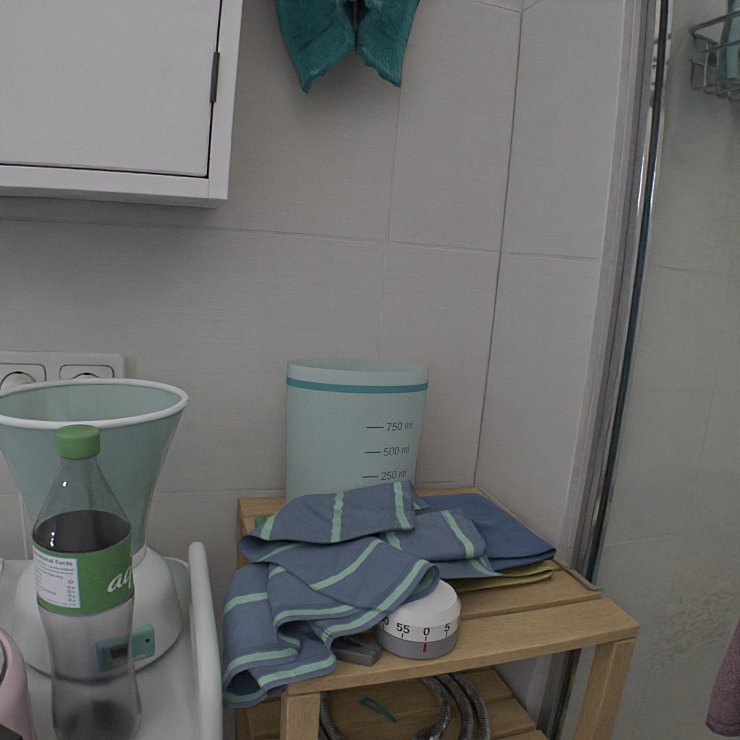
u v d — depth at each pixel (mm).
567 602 535
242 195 658
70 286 621
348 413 639
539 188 682
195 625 440
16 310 608
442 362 770
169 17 453
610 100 562
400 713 641
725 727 341
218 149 486
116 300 639
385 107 686
